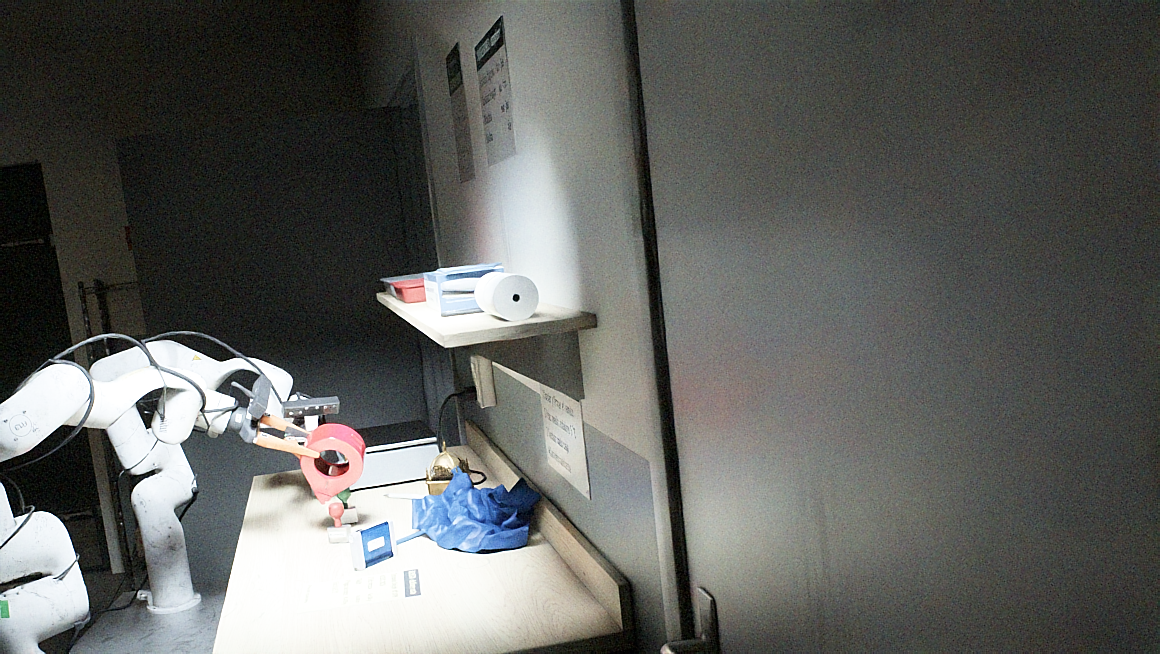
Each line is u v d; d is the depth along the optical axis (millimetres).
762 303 945
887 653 809
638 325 1266
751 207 940
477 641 1557
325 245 4139
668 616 1312
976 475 664
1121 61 503
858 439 807
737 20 914
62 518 5418
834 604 887
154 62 5155
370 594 1818
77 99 5123
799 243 858
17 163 5130
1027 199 582
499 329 1479
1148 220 501
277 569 2031
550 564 1865
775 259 906
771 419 961
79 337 5259
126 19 4598
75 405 1747
